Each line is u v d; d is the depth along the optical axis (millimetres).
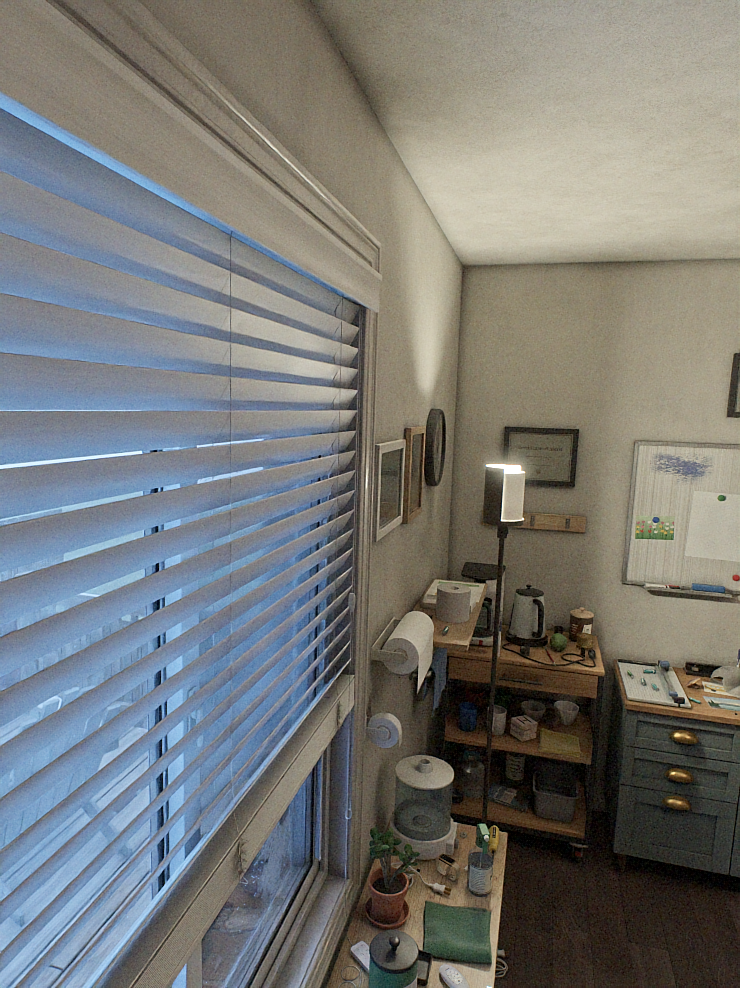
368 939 1523
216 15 736
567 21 1028
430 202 1961
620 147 1511
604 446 2775
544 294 2756
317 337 1133
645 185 1758
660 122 1374
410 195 1747
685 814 2457
